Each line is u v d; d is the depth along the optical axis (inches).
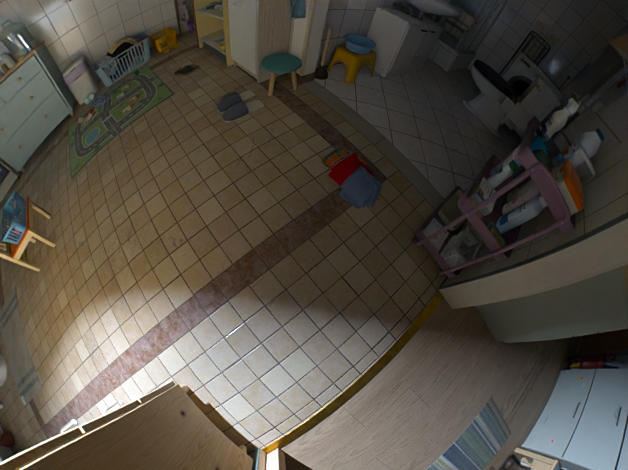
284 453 27.17
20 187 30.30
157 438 12.88
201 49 54.72
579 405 18.51
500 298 26.54
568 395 25.26
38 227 29.73
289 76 51.74
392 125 50.75
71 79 31.02
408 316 37.22
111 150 39.31
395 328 36.33
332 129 47.37
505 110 50.81
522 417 31.05
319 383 32.17
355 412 31.06
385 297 37.76
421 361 34.94
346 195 41.53
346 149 45.48
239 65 51.45
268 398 30.38
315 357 33.45
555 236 16.93
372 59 49.94
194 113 44.74
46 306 25.40
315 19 33.78
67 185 34.79
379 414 31.23
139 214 36.14
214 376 30.26
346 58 48.14
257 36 36.38
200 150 41.77
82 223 33.28
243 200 39.73
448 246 36.97
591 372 21.74
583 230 11.77
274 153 43.46
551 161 18.96
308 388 31.71
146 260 33.99
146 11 37.47
